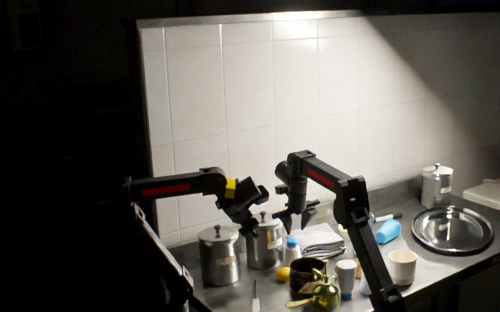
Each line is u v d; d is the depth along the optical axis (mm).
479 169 3068
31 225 4378
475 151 3016
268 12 2073
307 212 1901
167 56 1876
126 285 2454
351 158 2477
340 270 1835
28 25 3896
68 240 4383
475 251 2200
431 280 1985
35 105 4213
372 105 2494
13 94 4118
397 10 2462
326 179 1678
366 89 2454
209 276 1935
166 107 1908
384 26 2449
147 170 1936
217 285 1940
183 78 1927
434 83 2715
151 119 1883
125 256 2390
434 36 2654
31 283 3723
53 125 4201
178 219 2016
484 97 2977
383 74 2499
